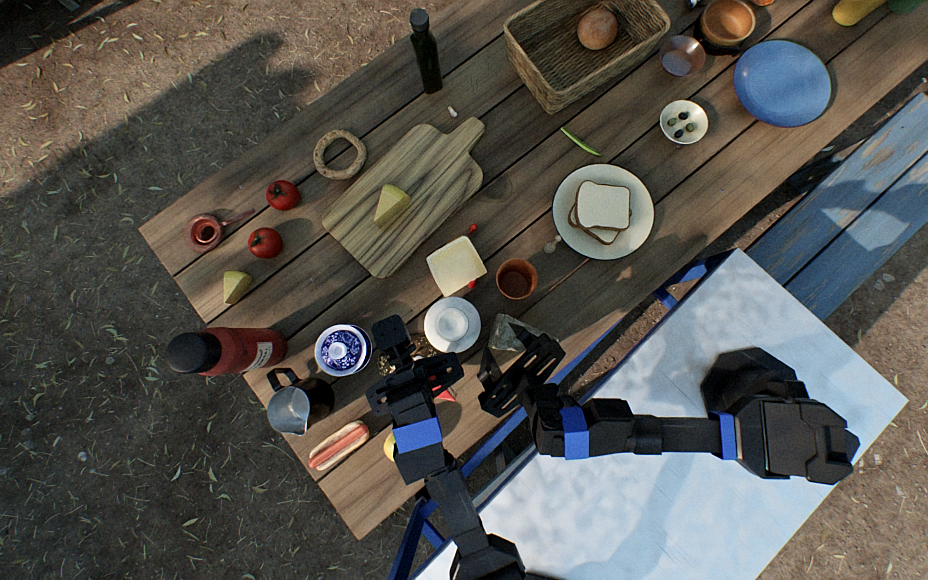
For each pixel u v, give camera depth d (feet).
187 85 5.990
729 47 3.109
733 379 2.939
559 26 3.271
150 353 5.376
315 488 5.087
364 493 2.752
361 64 6.004
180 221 3.072
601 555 2.840
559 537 2.862
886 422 2.955
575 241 2.967
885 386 2.995
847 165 4.119
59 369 5.360
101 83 6.009
